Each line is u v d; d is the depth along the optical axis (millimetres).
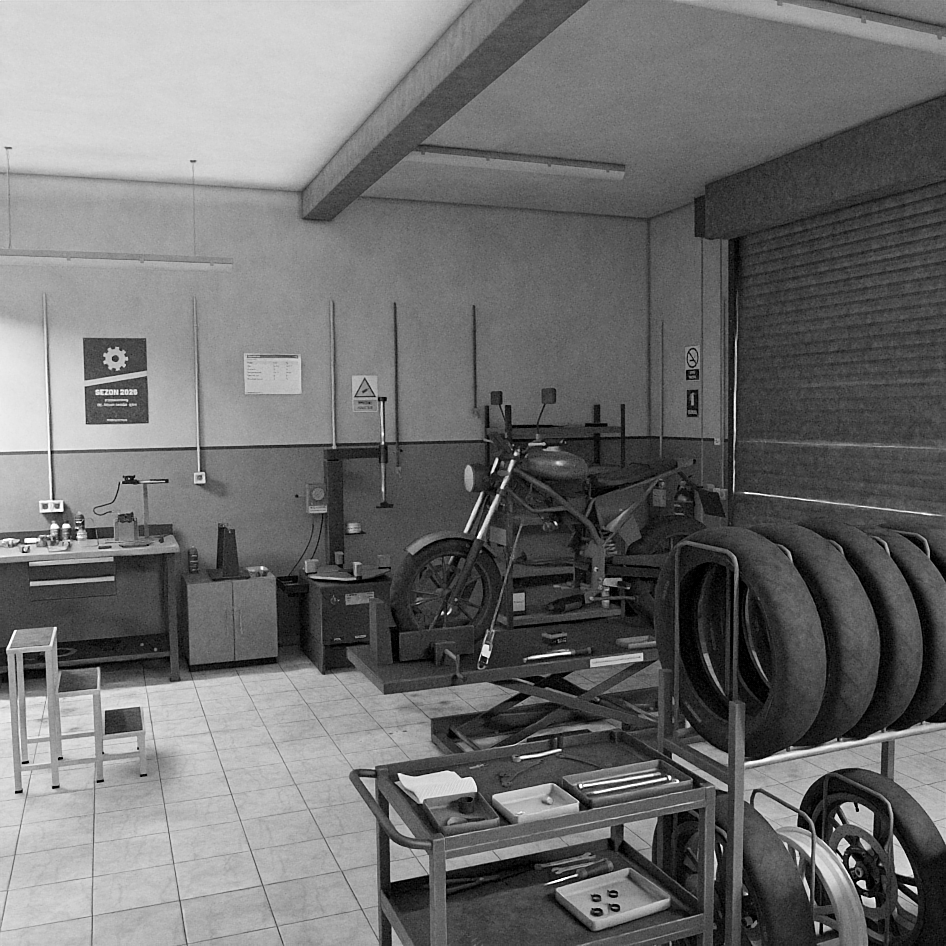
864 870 2691
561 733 4699
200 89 4618
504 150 5810
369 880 3441
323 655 6186
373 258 7067
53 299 6258
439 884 1952
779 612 2207
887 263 5482
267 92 4684
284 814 4023
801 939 2246
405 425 7231
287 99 4797
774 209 6003
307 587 6487
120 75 4395
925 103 4850
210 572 6521
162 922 3150
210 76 4441
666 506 7843
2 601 6238
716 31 3972
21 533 6228
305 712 5415
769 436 6509
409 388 7227
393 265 7128
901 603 2326
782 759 2387
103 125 5156
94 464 6412
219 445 6719
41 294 6229
